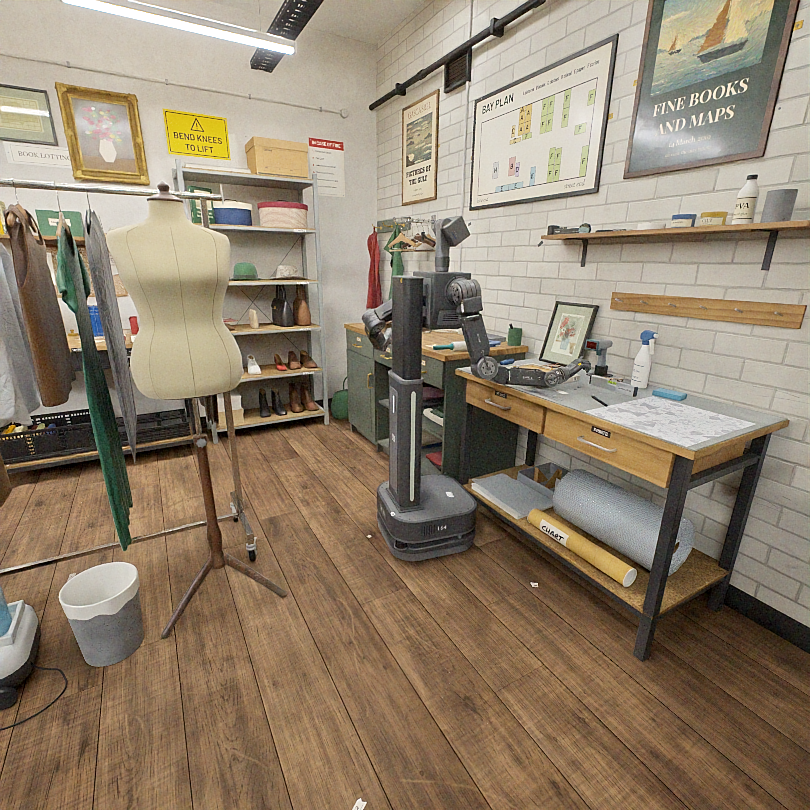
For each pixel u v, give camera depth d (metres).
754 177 1.521
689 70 1.718
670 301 1.905
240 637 1.711
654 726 1.397
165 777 1.246
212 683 1.524
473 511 2.135
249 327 3.548
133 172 3.104
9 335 1.689
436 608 1.864
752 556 1.787
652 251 1.954
